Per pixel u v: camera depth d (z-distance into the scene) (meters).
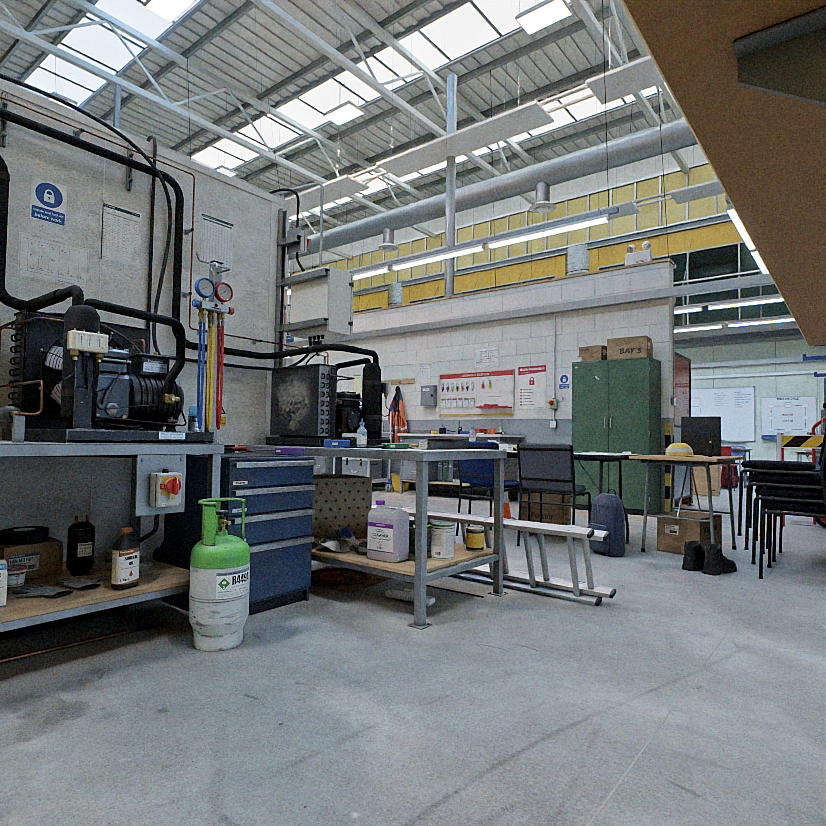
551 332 7.613
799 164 0.328
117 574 2.159
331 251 19.365
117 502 2.870
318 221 20.060
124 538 2.185
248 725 1.626
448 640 2.336
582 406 6.813
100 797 1.294
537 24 7.460
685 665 2.115
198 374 2.319
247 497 2.572
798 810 1.289
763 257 0.492
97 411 2.210
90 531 2.389
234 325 3.420
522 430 7.822
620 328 7.039
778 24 0.218
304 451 3.002
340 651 2.198
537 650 2.242
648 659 2.168
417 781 1.374
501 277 16.317
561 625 2.549
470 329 8.435
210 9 10.216
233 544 2.228
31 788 1.323
